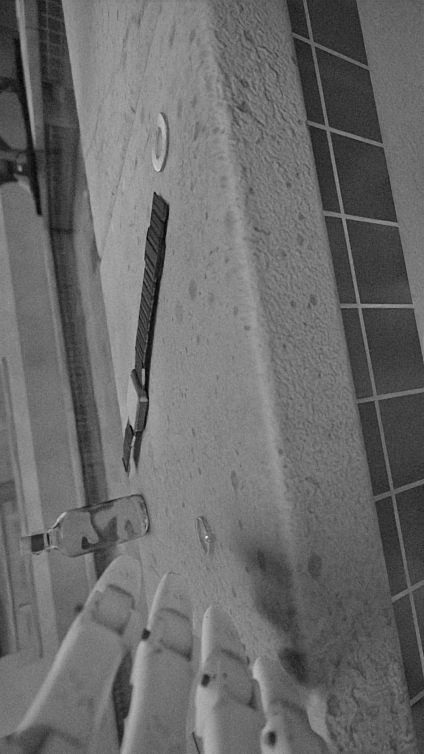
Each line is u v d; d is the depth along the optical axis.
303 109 0.141
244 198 0.122
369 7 0.211
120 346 0.327
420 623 0.167
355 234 0.178
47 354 2.651
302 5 0.180
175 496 0.221
